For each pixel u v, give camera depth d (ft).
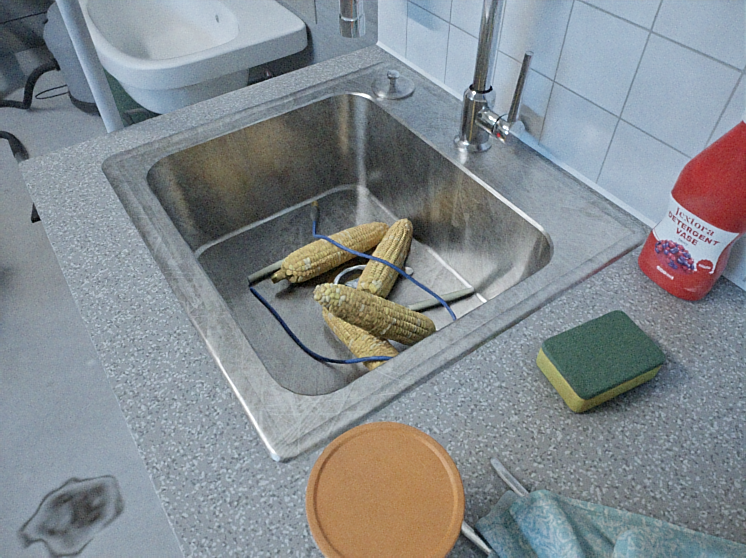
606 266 2.017
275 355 2.436
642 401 1.653
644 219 2.175
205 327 1.832
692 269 1.807
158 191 2.510
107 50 3.590
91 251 2.090
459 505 1.165
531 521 1.370
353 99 2.853
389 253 2.626
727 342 1.793
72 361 5.254
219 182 2.733
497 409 1.640
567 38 2.120
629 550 1.208
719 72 1.712
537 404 1.650
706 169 1.634
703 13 1.676
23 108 8.076
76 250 2.094
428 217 2.770
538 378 1.709
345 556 1.105
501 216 2.312
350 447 1.259
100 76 2.399
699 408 1.636
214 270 2.777
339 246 2.633
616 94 2.047
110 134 2.606
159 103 3.748
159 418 1.628
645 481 1.493
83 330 5.497
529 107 2.436
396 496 1.184
